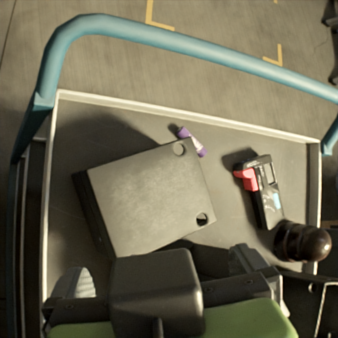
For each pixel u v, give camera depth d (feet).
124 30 1.170
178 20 5.074
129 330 0.363
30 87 4.030
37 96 1.240
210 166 1.667
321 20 6.788
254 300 0.429
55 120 1.357
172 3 5.055
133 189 1.214
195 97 5.083
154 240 1.233
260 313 0.396
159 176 1.263
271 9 6.054
